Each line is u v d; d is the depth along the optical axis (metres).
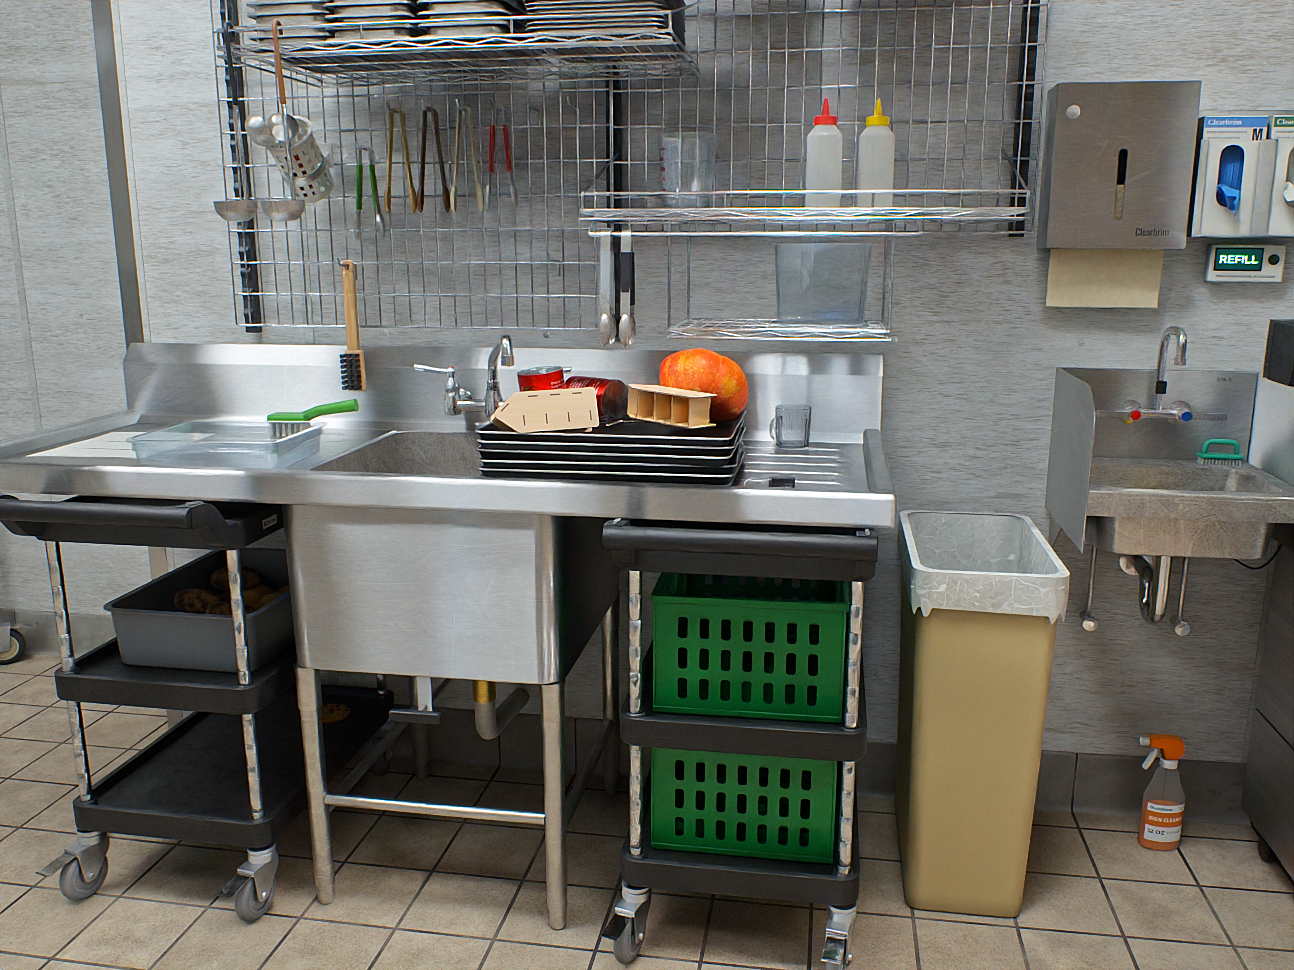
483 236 2.461
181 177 2.595
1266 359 1.982
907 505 2.484
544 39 1.990
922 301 2.377
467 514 1.935
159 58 2.537
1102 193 2.162
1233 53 2.167
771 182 2.373
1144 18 2.179
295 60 2.249
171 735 2.515
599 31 1.912
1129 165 2.142
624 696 2.710
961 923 2.142
